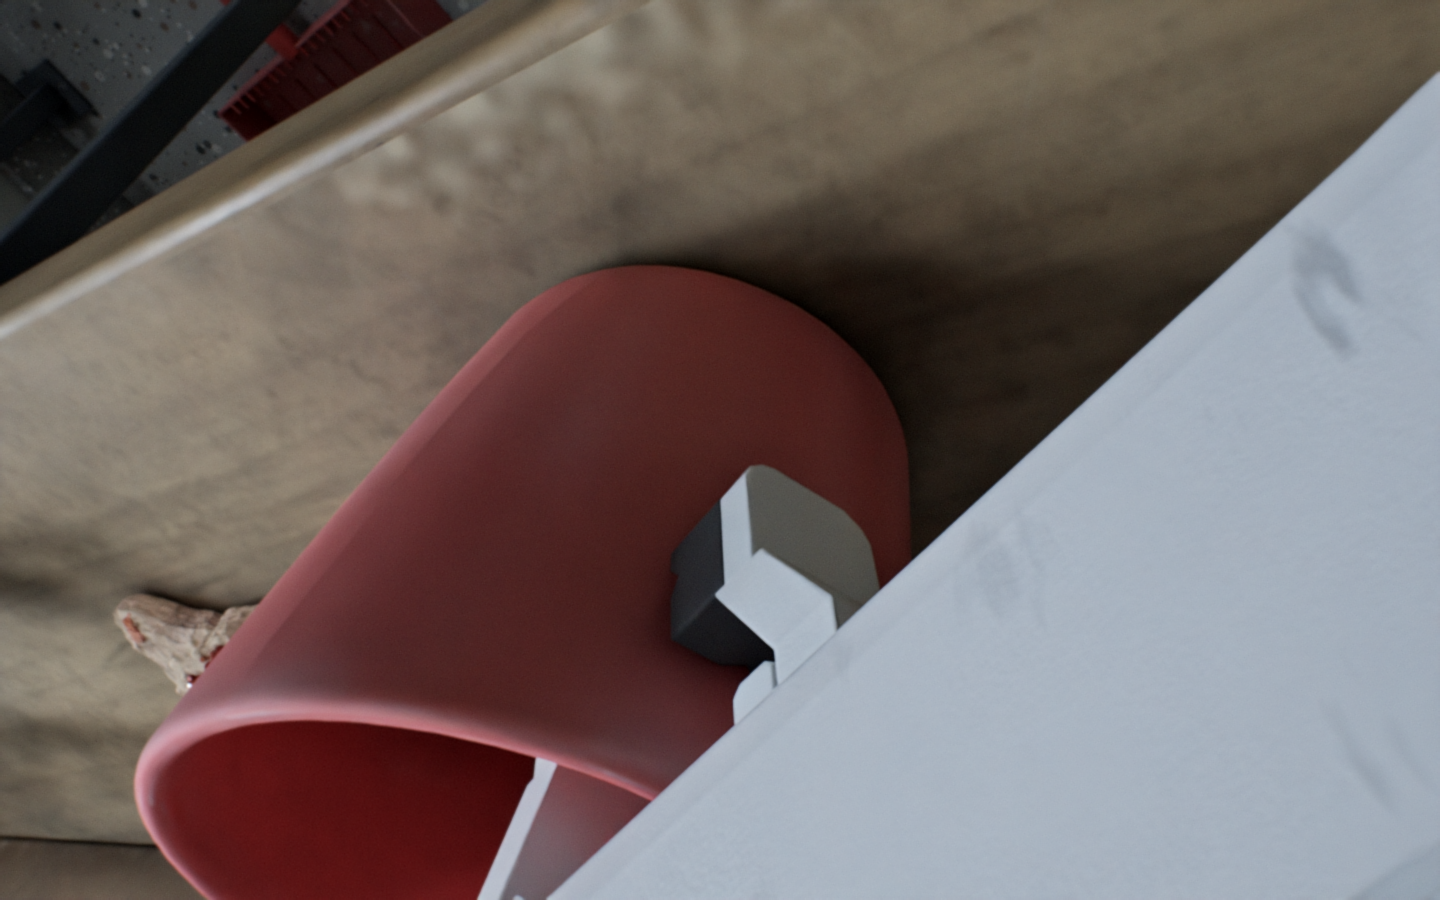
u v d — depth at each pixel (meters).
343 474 0.270
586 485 0.157
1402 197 0.064
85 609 0.347
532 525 0.151
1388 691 0.052
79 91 1.283
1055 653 0.069
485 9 0.202
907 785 0.074
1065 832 0.063
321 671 0.137
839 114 0.177
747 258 0.200
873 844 0.075
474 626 0.138
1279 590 0.059
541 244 0.209
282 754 0.194
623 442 0.164
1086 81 0.165
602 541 0.150
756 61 0.174
